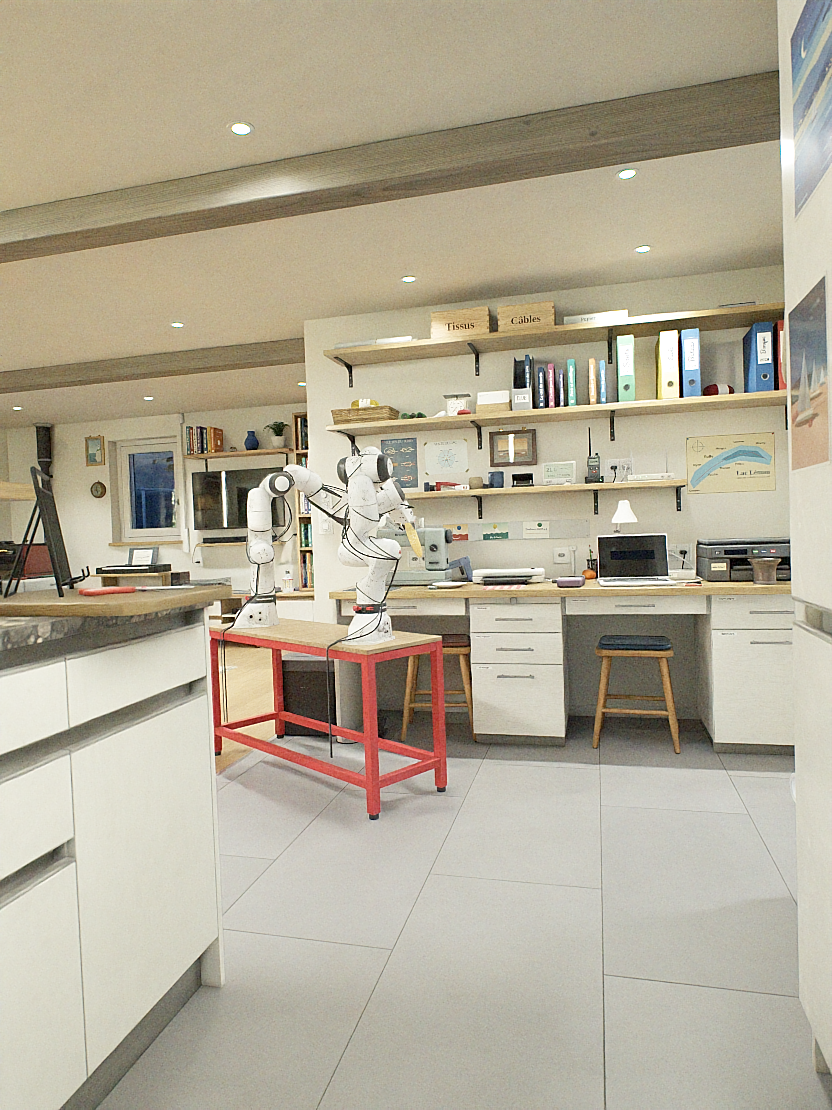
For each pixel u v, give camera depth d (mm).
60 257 3070
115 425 7226
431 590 3294
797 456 1231
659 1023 1442
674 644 3664
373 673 2511
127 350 4620
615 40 1813
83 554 7378
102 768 1247
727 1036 1398
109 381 4966
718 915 1829
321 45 1793
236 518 6830
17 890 1069
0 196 2510
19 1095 1049
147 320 4002
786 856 2133
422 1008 1515
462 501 3918
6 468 7551
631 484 3442
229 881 2105
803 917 1276
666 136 2056
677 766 2951
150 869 1370
